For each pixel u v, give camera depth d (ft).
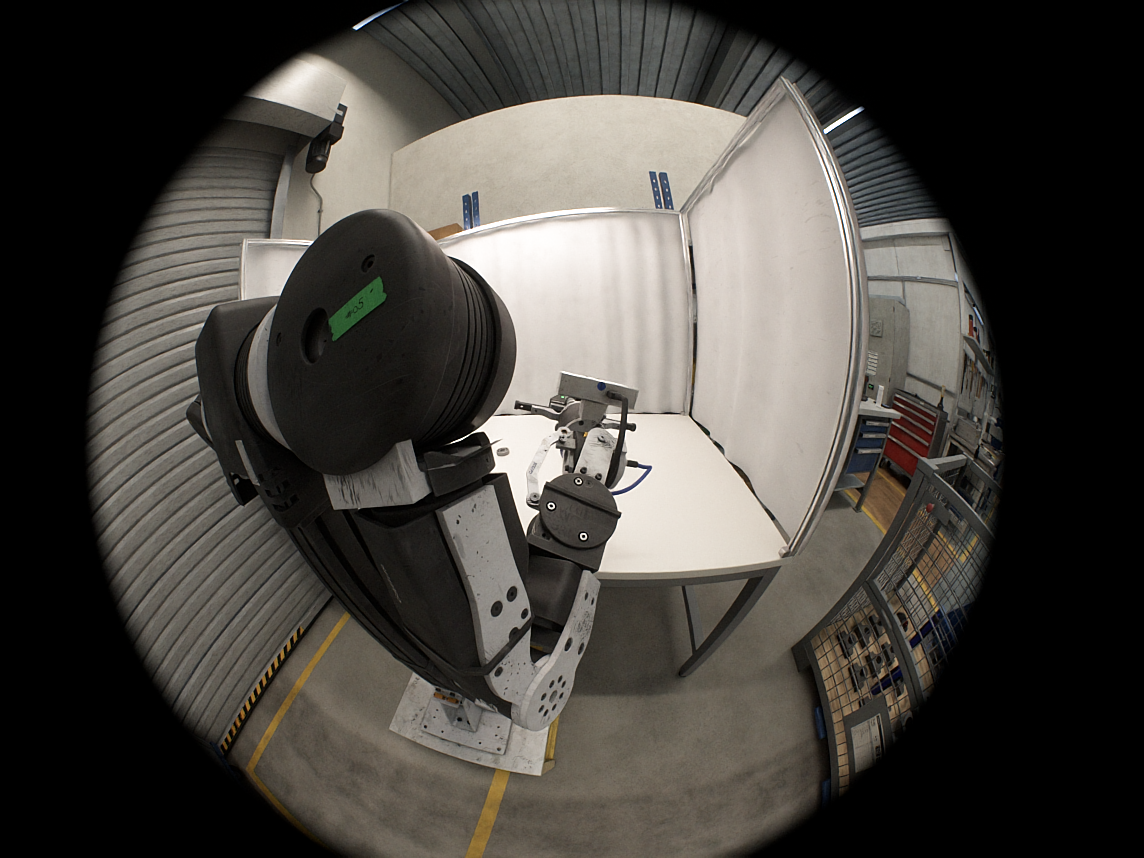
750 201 1.099
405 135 3.533
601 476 0.715
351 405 0.207
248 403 0.252
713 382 2.873
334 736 1.129
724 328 2.308
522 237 3.148
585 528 0.607
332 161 2.104
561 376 0.889
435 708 1.189
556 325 3.630
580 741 1.670
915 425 2.481
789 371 1.302
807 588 2.615
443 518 0.291
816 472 1.073
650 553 1.488
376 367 0.195
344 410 0.209
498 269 3.429
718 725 1.398
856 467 3.192
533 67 2.646
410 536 0.265
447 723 1.085
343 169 2.511
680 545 1.500
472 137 3.349
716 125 2.058
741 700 1.576
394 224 0.169
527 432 3.578
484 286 0.341
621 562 1.461
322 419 0.217
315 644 2.437
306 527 0.472
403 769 1.070
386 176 3.821
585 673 2.554
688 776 0.899
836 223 0.432
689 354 3.324
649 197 3.648
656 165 3.203
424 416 0.250
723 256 1.924
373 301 0.184
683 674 2.145
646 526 1.720
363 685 2.080
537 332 3.761
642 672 2.426
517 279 3.475
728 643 2.428
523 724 0.313
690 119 2.195
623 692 2.214
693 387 3.914
